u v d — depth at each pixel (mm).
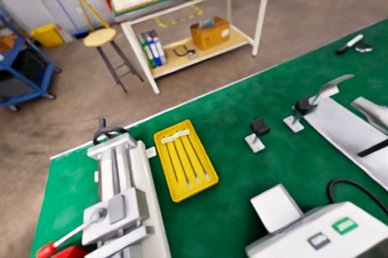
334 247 200
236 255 296
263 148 411
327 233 214
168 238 326
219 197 358
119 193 331
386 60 527
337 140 389
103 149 382
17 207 1312
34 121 1901
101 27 3376
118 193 330
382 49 559
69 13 3081
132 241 266
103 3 3154
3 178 1493
